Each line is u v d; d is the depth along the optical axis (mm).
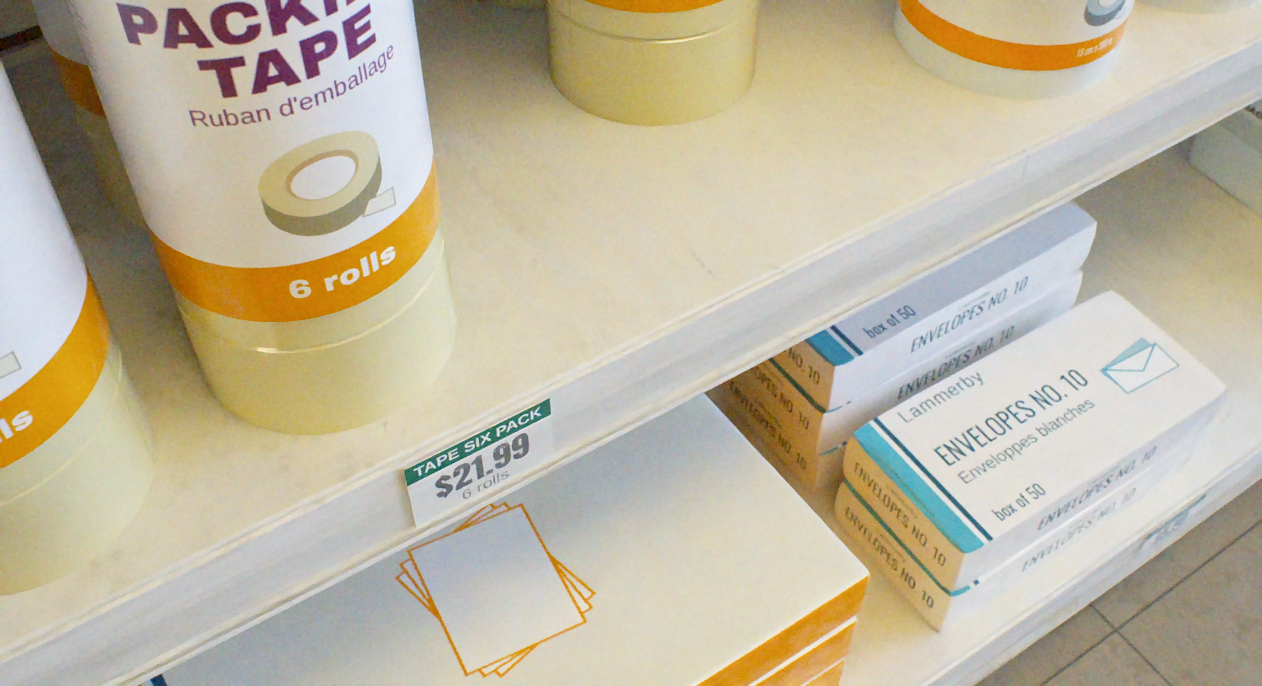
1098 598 1081
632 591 713
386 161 417
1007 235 896
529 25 668
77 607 436
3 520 412
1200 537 1121
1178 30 666
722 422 793
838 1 682
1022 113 617
